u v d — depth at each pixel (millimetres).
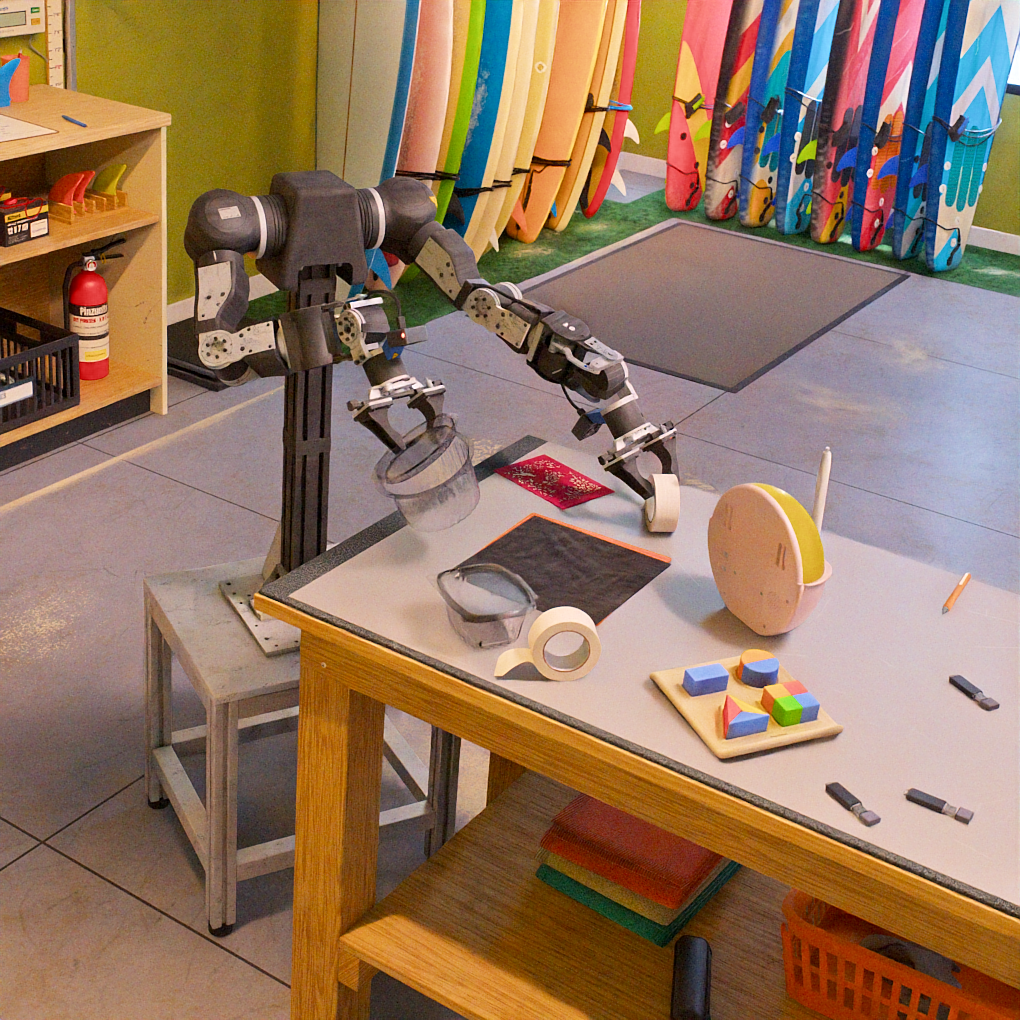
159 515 4042
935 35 6200
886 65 6338
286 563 2696
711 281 6177
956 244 6467
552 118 6302
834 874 1789
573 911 2379
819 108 6679
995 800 1812
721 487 4425
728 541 2163
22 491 4116
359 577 2198
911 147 6343
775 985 2262
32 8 4416
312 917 2316
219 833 2566
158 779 2916
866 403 5093
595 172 6767
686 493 2522
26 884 2730
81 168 4559
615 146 6640
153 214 4433
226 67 5238
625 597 2190
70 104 4359
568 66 6215
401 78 5106
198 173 5248
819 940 2159
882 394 5177
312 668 2181
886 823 1759
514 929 2334
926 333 5780
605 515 2429
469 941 2304
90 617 3559
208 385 4834
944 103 6188
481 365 5180
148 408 4648
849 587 2265
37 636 3470
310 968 2348
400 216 2509
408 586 2183
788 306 5951
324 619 2091
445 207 5703
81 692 3281
